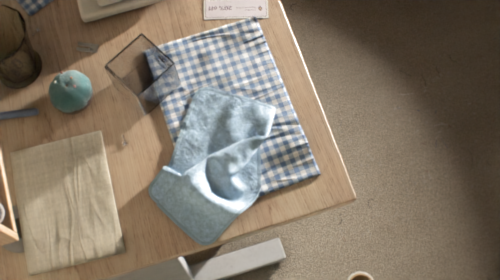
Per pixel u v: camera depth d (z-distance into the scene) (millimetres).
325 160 952
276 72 998
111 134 965
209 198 902
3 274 890
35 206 920
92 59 1008
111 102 983
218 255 1648
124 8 1014
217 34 1021
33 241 901
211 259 1606
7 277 889
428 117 1783
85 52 1012
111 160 950
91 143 953
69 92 941
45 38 1021
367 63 1840
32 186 930
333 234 1669
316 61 1841
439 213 1688
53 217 916
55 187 931
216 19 1033
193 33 1024
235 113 967
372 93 1807
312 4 1907
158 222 919
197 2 1044
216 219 911
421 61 1844
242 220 920
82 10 1006
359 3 1909
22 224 910
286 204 929
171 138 960
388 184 1716
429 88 1814
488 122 1779
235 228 916
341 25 1883
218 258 1606
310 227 1675
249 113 969
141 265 898
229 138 954
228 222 907
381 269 1637
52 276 890
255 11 1038
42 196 926
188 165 943
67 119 973
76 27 1028
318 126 971
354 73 1829
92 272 893
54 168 941
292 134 962
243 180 936
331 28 1879
